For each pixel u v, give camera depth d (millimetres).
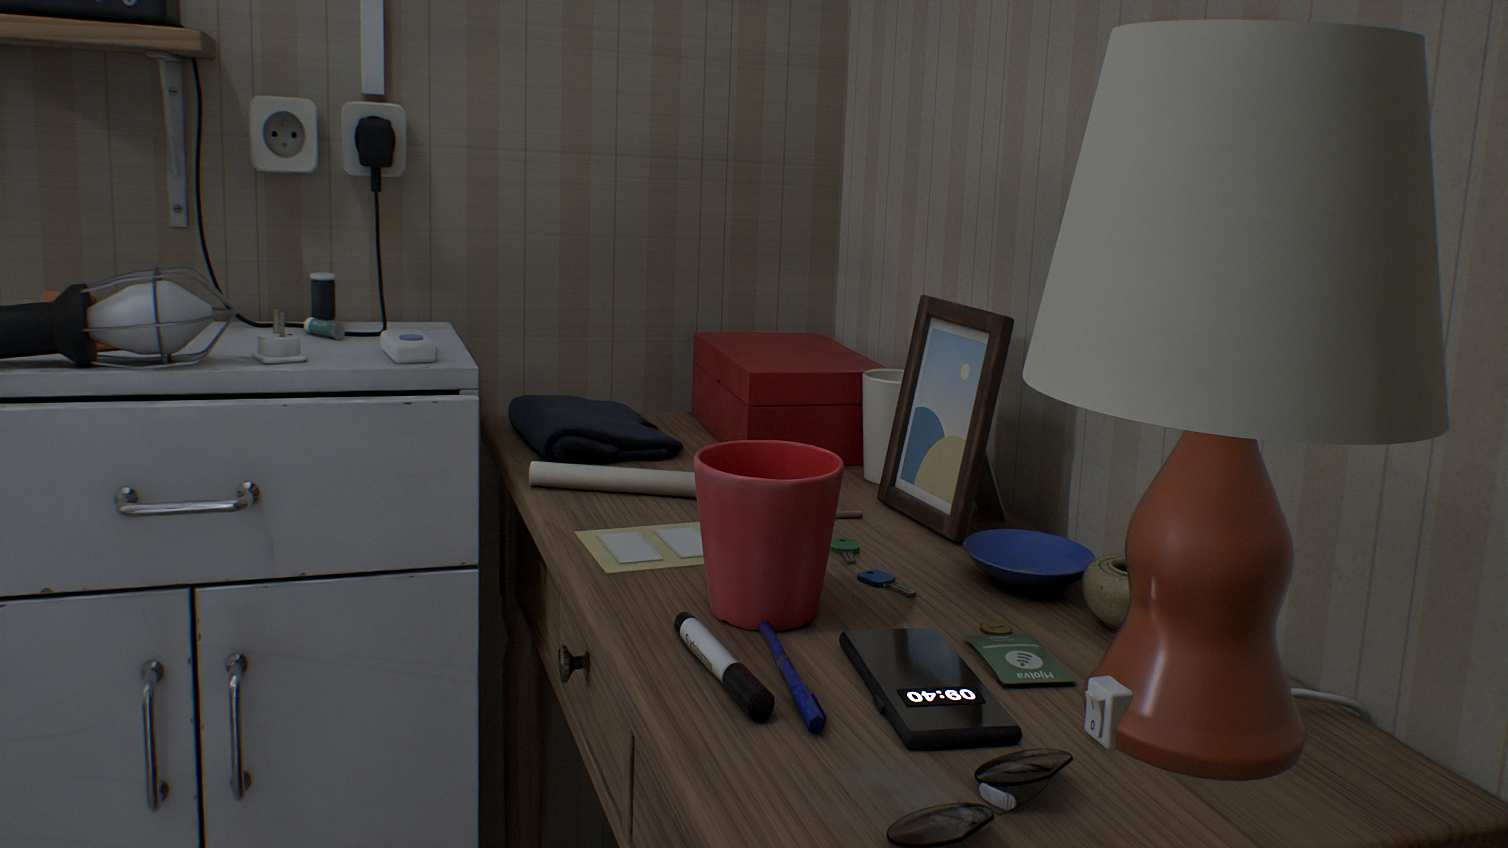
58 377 1028
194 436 1054
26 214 1238
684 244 1486
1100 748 708
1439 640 733
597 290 1458
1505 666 692
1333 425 593
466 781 1194
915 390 1141
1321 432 592
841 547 1014
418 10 1335
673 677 766
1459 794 680
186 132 1276
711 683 761
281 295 1336
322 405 1087
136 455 1041
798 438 1261
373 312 1372
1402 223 605
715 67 1462
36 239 1245
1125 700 702
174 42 1113
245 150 1298
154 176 1273
